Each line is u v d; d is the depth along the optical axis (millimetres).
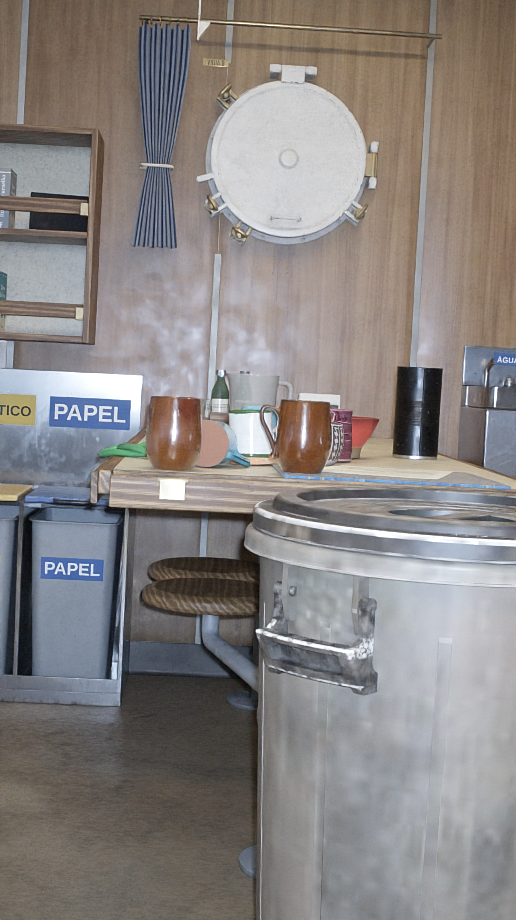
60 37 3768
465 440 3784
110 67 3779
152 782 2871
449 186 3842
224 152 3738
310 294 3848
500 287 3868
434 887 1527
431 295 3862
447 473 2333
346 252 3843
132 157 3800
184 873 2351
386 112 3820
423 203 3840
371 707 1529
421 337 3870
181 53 3708
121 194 3806
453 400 3886
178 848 2476
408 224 3845
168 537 3881
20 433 3829
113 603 3632
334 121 3744
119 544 3687
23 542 3489
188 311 3838
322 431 2116
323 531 1530
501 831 1527
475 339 3876
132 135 3796
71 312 3614
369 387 3874
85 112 3785
